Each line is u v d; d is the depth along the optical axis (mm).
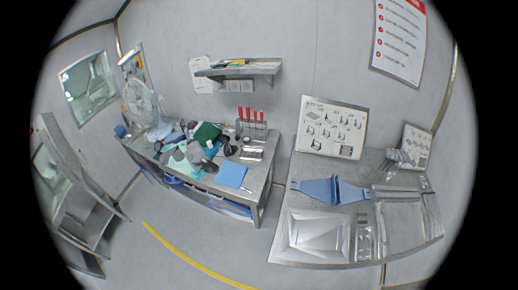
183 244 923
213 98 991
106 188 999
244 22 568
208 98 1006
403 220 286
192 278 661
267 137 887
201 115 1156
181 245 911
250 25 573
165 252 816
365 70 504
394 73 409
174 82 1002
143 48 824
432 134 363
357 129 628
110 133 1086
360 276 488
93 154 828
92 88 1175
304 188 565
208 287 614
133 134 1076
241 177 636
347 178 574
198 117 1186
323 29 469
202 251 893
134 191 1348
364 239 316
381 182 502
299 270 724
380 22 279
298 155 739
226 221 1152
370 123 673
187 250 880
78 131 583
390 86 471
